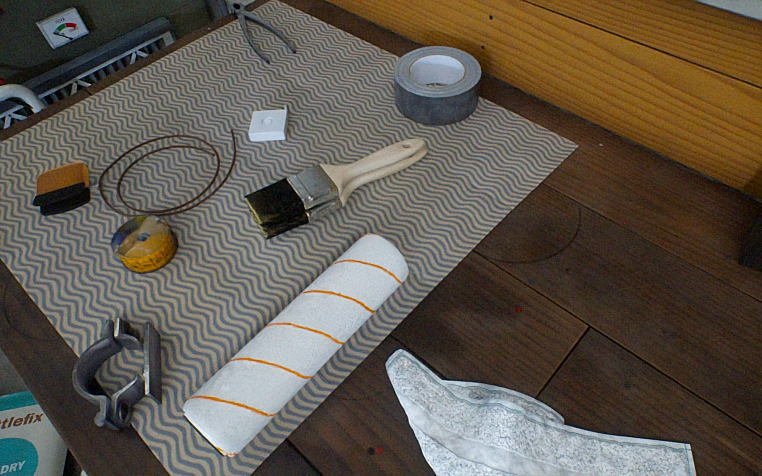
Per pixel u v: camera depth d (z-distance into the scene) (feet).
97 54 3.674
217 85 2.699
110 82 2.766
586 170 2.222
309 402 1.645
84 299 1.918
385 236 2.039
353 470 1.518
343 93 2.608
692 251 1.943
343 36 2.934
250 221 2.117
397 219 2.091
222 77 2.741
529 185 2.175
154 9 3.895
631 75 2.121
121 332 1.734
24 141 2.489
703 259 1.919
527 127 2.398
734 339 1.719
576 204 2.107
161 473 1.534
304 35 2.958
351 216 2.109
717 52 1.843
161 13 3.950
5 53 3.336
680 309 1.795
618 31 2.043
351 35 2.937
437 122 2.410
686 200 2.097
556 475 1.423
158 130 2.496
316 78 2.698
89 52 3.695
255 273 1.958
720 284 1.850
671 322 1.767
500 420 1.423
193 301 1.893
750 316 1.768
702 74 1.925
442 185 2.195
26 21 3.330
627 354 1.703
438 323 1.803
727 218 2.032
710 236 1.982
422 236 2.033
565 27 2.190
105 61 3.723
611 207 2.090
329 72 2.726
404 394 1.589
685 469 1.469
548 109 2.479
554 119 2.433
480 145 2.336
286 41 2.879
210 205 2.181
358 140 2.390
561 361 1.699
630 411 1.589
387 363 1.672
